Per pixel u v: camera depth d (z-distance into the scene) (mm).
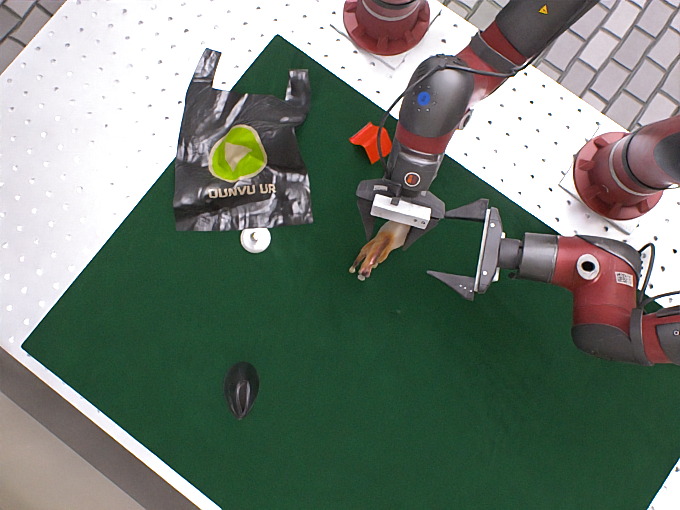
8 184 1127
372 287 1099
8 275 1112
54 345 1081
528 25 690
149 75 1161
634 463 1053
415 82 661
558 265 781
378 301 1095
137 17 1180
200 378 1073
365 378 1074
